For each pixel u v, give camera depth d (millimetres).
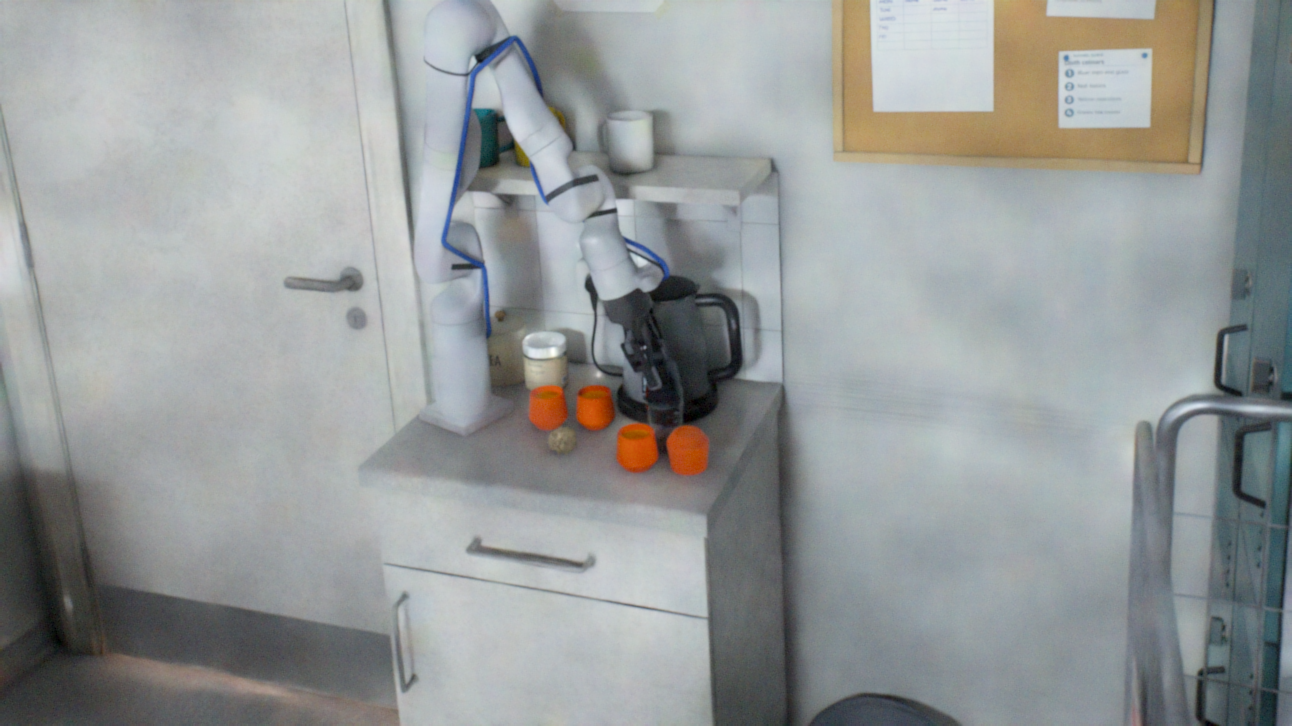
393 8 2368
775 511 2321
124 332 2824
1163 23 1901
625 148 2111
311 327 2640
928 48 2025
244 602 2925
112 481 2965
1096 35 1937
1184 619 2162
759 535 2214
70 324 2874
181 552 2951
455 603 2101
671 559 1929
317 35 2438
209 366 2766
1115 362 2082
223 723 2863
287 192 2566
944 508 2258
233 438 2800
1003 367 2149
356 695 2881
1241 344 1790
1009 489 2206
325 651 2877
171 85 2592
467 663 2128
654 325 2047
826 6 2084
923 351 2190
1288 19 1486
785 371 2292
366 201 2505
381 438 2656
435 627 2131
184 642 3027
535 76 1961
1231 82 1908
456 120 1958
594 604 2003
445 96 1938
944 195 2103
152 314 2782
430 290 2515
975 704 2344
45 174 2775
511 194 2373
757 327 2276
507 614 2069
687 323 2142
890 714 2358
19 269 2867
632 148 2110
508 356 2324
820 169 2165
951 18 2000
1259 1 1786
